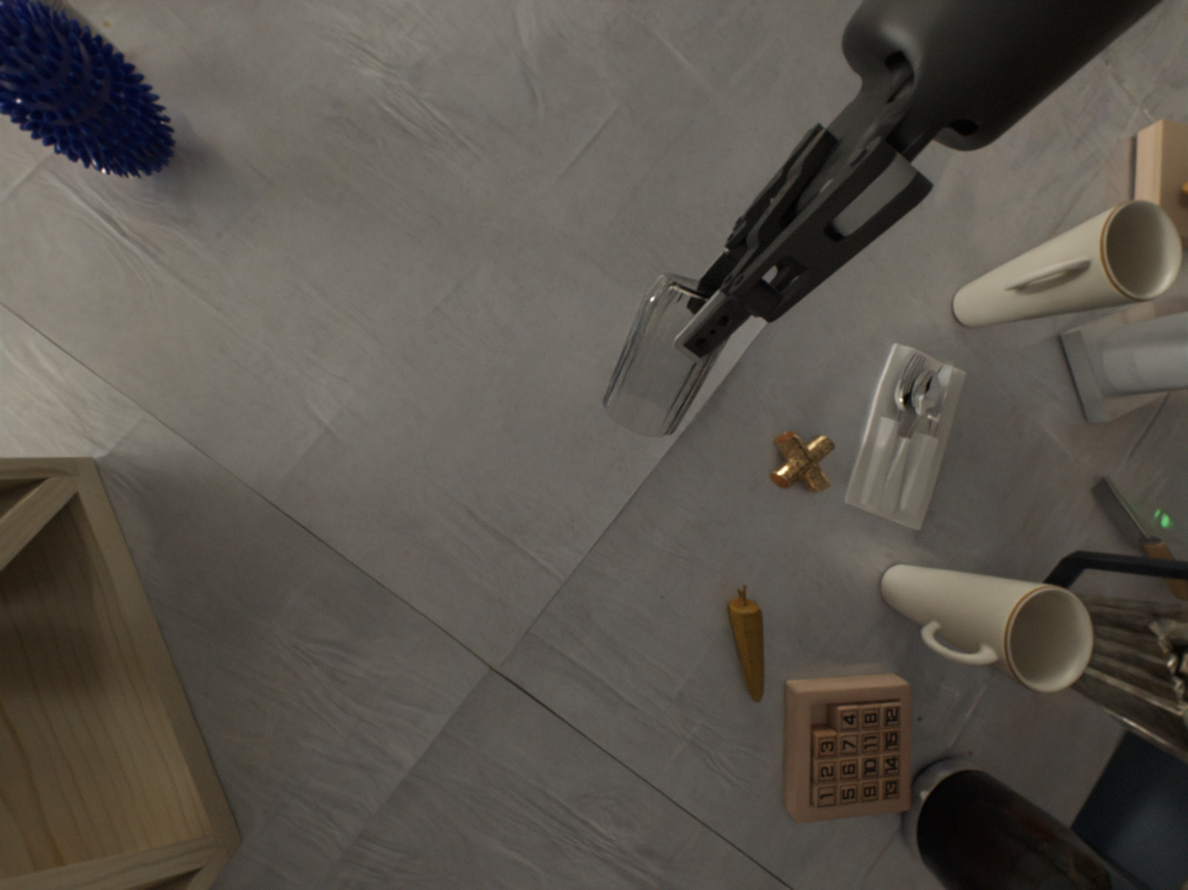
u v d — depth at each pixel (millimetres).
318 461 324
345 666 326
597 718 353
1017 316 360
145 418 306
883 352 396
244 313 317
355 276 328
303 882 319
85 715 284
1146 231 309
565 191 353
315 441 323
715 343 181
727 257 216
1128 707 315
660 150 365
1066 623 296
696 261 370
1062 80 106
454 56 341
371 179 331
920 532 401
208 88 314
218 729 313
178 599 309
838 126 150
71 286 301
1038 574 420
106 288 304
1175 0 451
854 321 392
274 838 318
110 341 303
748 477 375
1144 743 482
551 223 351
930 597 336
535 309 349
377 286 331
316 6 326
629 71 362
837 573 388
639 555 360
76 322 300
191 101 313
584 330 355
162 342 309
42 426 297
